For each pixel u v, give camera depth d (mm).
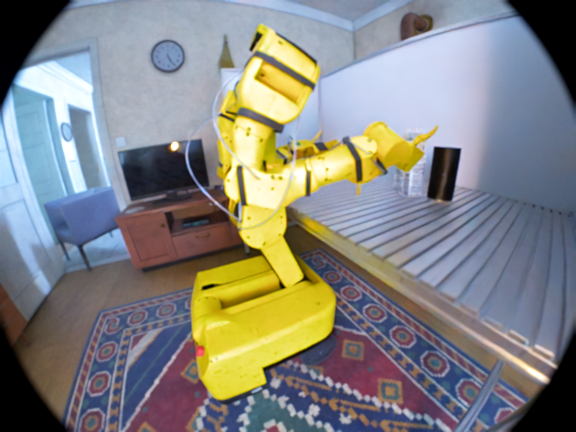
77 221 1401
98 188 1939
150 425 517
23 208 1040
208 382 529
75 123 2735
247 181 417
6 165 869
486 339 202
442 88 780
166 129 1595
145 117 1477
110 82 1236
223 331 599
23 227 1015
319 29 1868
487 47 533
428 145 940
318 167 433
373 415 567
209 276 888
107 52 1131
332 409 611
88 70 2008
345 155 423
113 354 790
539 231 367
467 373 621
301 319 639
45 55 863
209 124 1755
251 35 1614
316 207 651
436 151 600
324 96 1589
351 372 750
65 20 836
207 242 1680
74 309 1050
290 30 1747
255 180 416
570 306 152
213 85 1646
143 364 770
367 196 736
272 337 583
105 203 1671
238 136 391
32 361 603
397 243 392
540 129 470
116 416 514
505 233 379
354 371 752
